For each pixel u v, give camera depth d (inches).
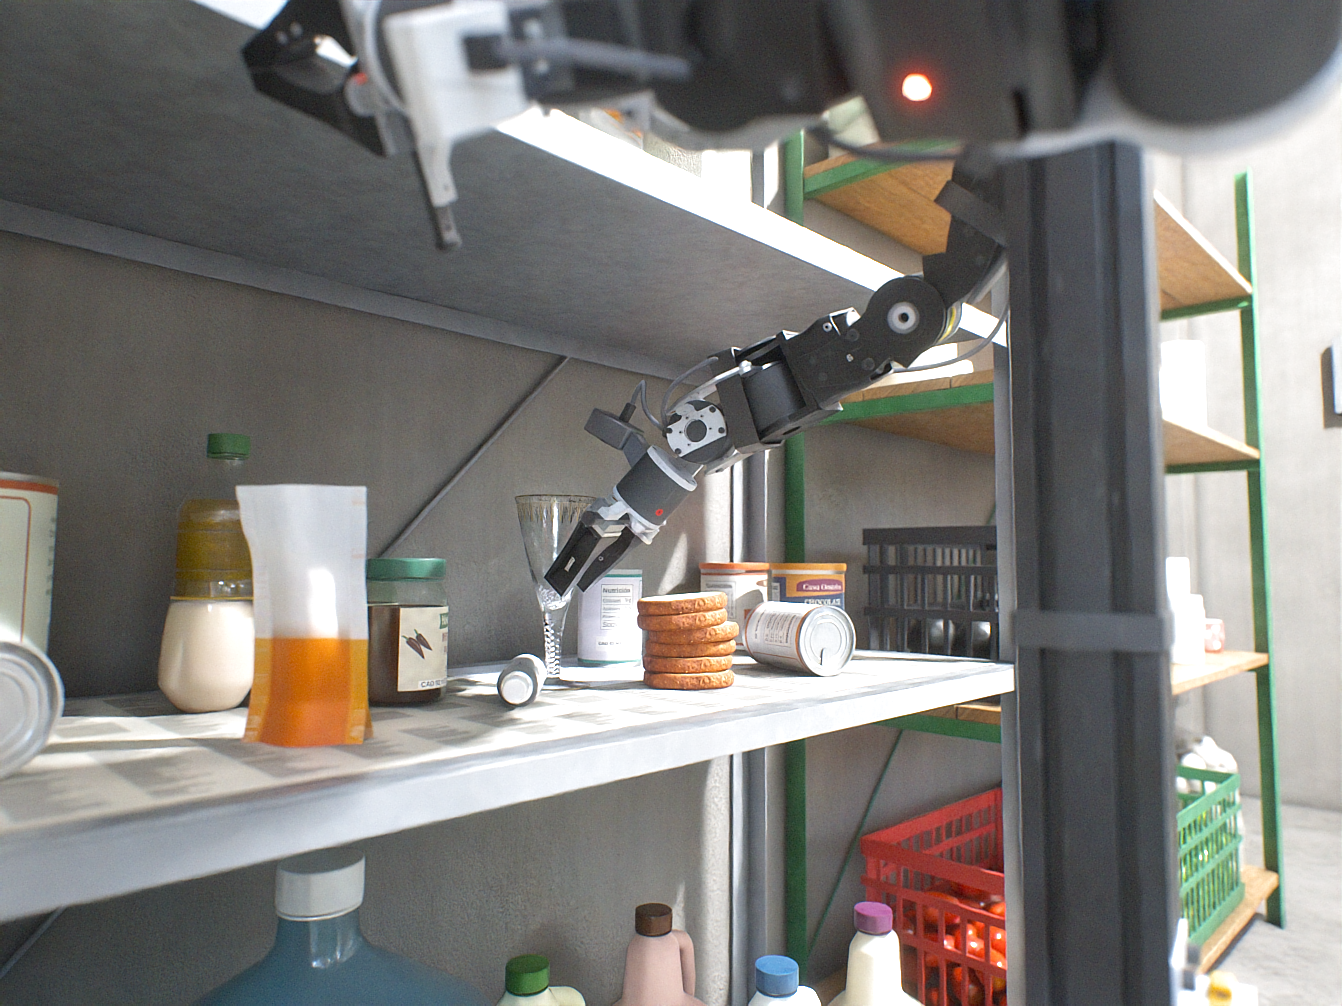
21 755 18.61
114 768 19.30
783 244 29.99
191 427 32.71
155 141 24.58
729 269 34.84
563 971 43.66
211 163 25.91
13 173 26.68
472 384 41.56
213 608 26.33
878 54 10.00
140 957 30.69
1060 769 15.89
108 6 18.61
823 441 62.12
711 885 51.62
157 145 24.82
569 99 13.08
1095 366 15.70
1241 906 71.36
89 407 30.41
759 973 34.77
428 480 39.65
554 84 12.65
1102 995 14.96
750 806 53.77
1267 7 7.97
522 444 43.46
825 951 59.30
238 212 29.53
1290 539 122.10
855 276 33.17
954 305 26.36
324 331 36.54
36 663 18.92
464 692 31.09
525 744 22.34
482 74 10.88
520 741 22.58
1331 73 8.91
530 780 21.44
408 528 38.49
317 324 36.34
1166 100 9.21
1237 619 125.96
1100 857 15.12
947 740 72.84
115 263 31.20
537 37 12.13
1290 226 124.34
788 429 29.03
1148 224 16.06
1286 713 121.22
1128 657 15.41
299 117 23.19
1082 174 16.05
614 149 24.52
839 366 26.69
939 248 71.74
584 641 39.05
